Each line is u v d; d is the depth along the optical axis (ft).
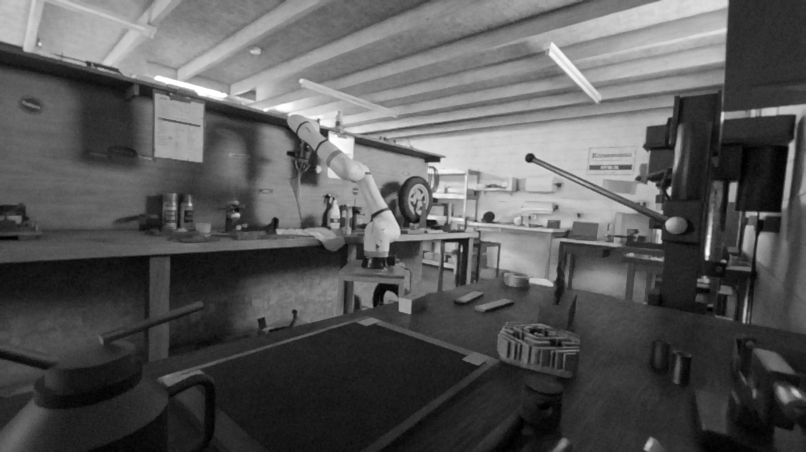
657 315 2.572
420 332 1.942
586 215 17.065
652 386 1.471
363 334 1.771
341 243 6.760
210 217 6.962
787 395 0.822
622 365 1.663
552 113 16.146
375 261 6.245
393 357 1.524
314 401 1.156
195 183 6.712
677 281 2.938
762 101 1.615
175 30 10.499
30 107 5.044
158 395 0.736
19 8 9.725
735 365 1.597
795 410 0.782
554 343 1.630
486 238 20.587
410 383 1.310
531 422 1.156
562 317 2.045
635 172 15.734
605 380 1.500
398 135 22.380
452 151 22.073
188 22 9.959
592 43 9.600
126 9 9.440
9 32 11.321
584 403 1.306
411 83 13.816
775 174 4.000
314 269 8.893
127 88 5.681
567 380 1.480
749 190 4.137
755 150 4.097
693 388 1.474
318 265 8.973
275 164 7.879
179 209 6.410
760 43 1.104
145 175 6.119
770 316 4.454
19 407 1.090
